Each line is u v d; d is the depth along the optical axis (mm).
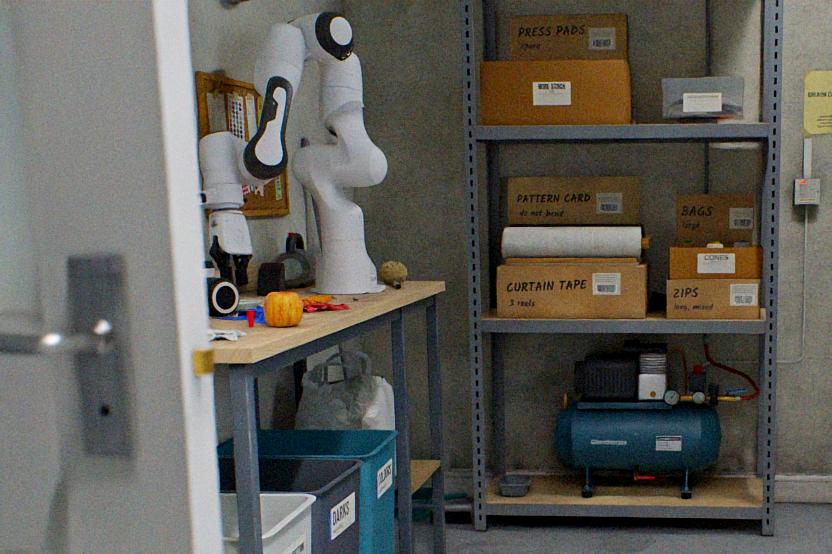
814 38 3952
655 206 4084
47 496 898
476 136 3661
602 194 3974
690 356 4163
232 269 3058
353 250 3047
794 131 4007
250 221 3223
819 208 4044
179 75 848
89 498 891
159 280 851
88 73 834
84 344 833
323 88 3006
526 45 3912
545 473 4270
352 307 2704
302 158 3019
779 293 4103
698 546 3701
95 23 827
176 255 848
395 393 3104
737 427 4194
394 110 4096
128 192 844
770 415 3736
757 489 4011
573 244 3750
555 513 3847
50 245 862
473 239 3713
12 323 884
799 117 3998
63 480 893
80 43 832
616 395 3880
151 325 858
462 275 4176
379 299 2902
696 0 3959
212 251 2742
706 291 3717
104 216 850
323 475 2749
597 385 3876
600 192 3973
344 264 3039
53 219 858
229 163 2781
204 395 890
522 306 3777
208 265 2657
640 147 4054
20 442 894
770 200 3624
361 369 4261
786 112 3998
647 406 3869
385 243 4177
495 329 3759
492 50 4000
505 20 4017
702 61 3991
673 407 3899
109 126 838
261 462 2761
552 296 3763
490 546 3713
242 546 2086
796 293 4098
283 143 2779
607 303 3750
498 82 3668
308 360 3695
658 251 4110
